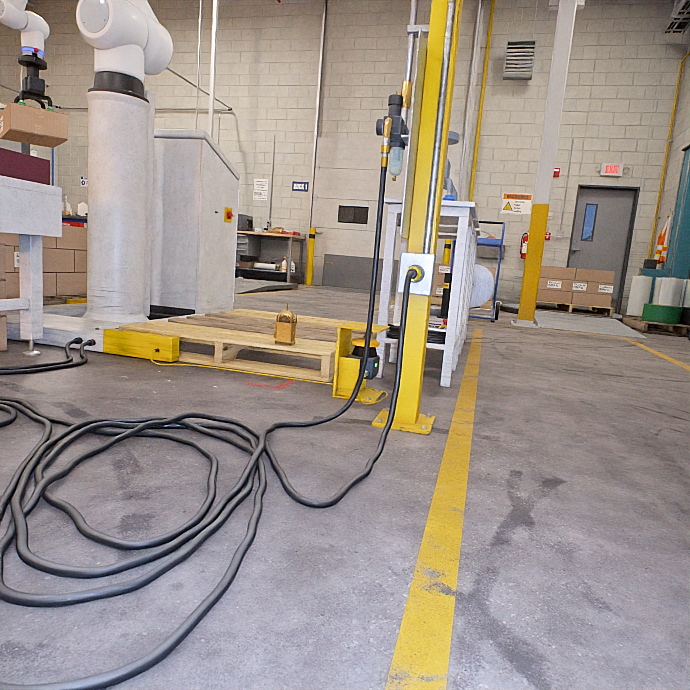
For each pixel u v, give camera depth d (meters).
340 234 9.882
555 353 3.581
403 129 1.562
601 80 8.540
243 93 10.094
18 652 0.635
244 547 0.877
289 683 0.623
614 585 0.882
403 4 9.161
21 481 1.031
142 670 0.615
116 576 0.796
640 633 0.765
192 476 1.167
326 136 9.797
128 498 1.042
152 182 3.167
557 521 1.098
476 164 9.187
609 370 3.065
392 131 1.527
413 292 1.547
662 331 6.089
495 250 9.200
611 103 8.545
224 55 10.093
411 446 1.482
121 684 0.602
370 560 0.896
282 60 9.822
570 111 8.713
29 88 3.153
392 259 2.267
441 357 3.028
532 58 8.355
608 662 0.701
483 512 1.111
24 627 0.677
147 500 1.041
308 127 9.856
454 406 1.959
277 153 10.077
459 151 9.159
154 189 3.377
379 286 9.687
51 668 0.616
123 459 1.228
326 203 9.875
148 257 3.214
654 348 4.362
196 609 0.714
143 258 3.077
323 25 9.449
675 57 8.243
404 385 1.646
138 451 1.283
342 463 1.315
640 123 8.482
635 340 4.875
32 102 11.309
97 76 2.826
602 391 2.454
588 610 0.809
